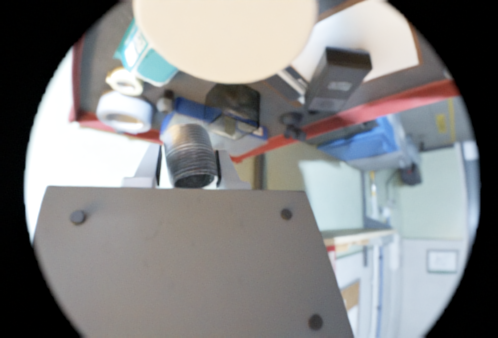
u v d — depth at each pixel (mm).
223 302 72
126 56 248
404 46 232
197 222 87
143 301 64
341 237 773
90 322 54
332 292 88
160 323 62
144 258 72
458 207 2191
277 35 53
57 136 426
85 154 470
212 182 141
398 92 341
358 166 1472
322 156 1277
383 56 258
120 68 299
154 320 62
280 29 51
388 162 1331
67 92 441
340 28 223
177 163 120
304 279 88
